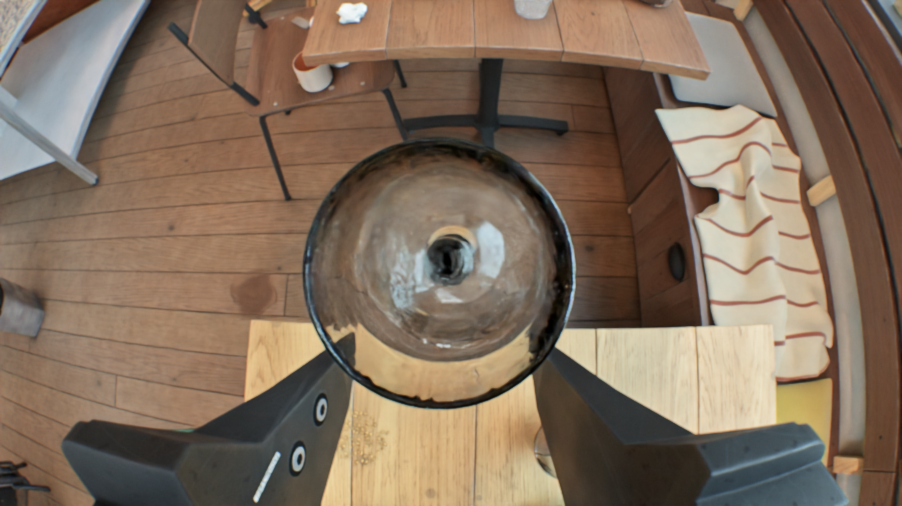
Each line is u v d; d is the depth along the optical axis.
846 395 0.713
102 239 1.336
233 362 1.208
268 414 0.078
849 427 0.678
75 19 1.504
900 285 0.525
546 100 1.447
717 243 0.830
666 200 1.002
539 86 1.466
